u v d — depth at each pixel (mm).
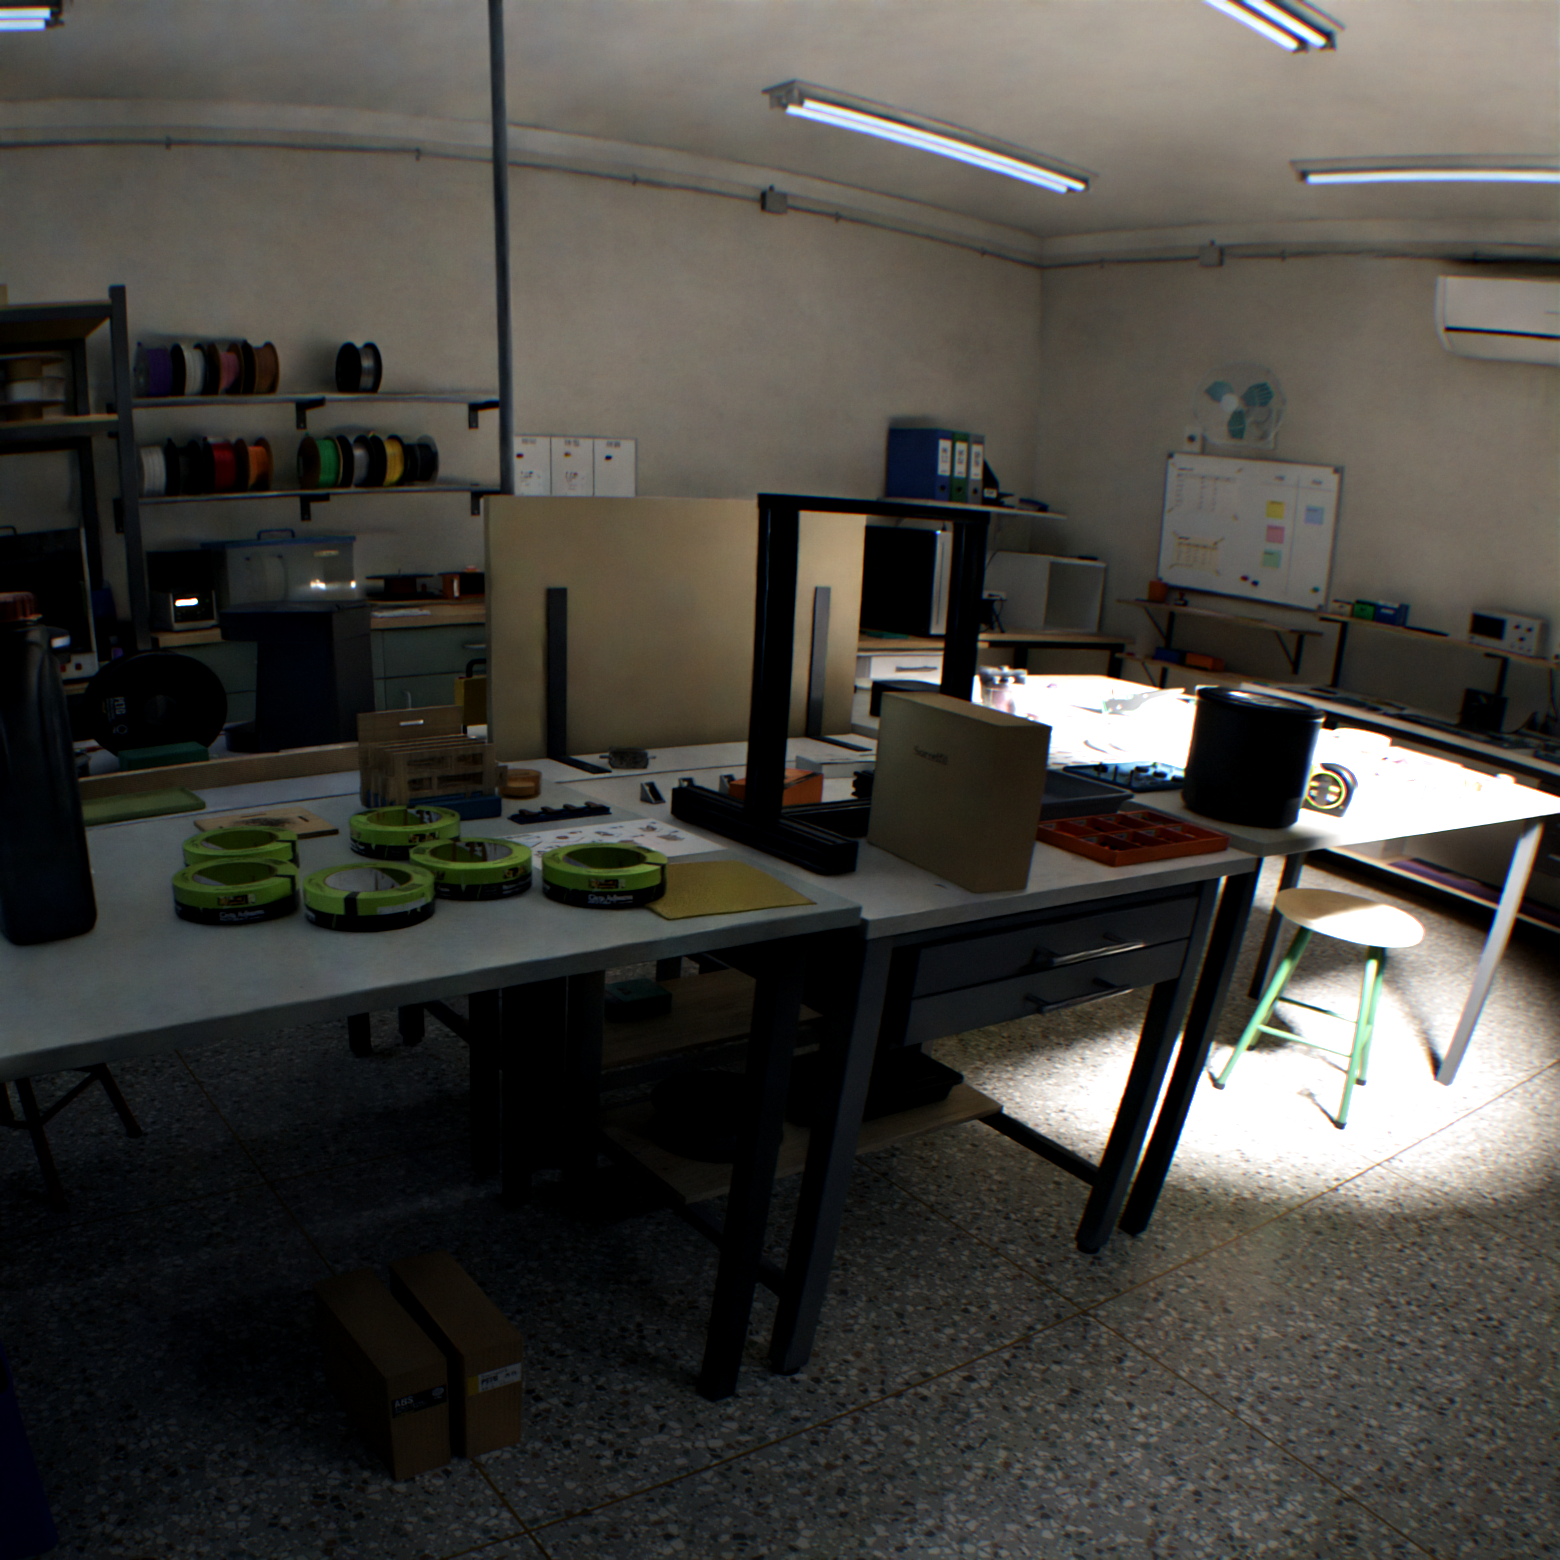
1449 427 2787
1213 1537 1253
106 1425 1523
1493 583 2897
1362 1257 1740
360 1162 2124
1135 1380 1529
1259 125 2063
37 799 1029
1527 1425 1333
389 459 3256
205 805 1535
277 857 1243
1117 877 1319
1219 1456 1377
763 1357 1629
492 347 3369
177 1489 1420
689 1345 1659
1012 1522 1317
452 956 1046
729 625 1859
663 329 3531
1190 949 1505
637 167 3165
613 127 2900
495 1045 1943
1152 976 1493
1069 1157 1809
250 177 2798
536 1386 1592
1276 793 1449
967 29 1859
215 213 2829
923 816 1306
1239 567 3742
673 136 2964
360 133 2815
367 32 2116
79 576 2824
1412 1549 1177
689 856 1307
